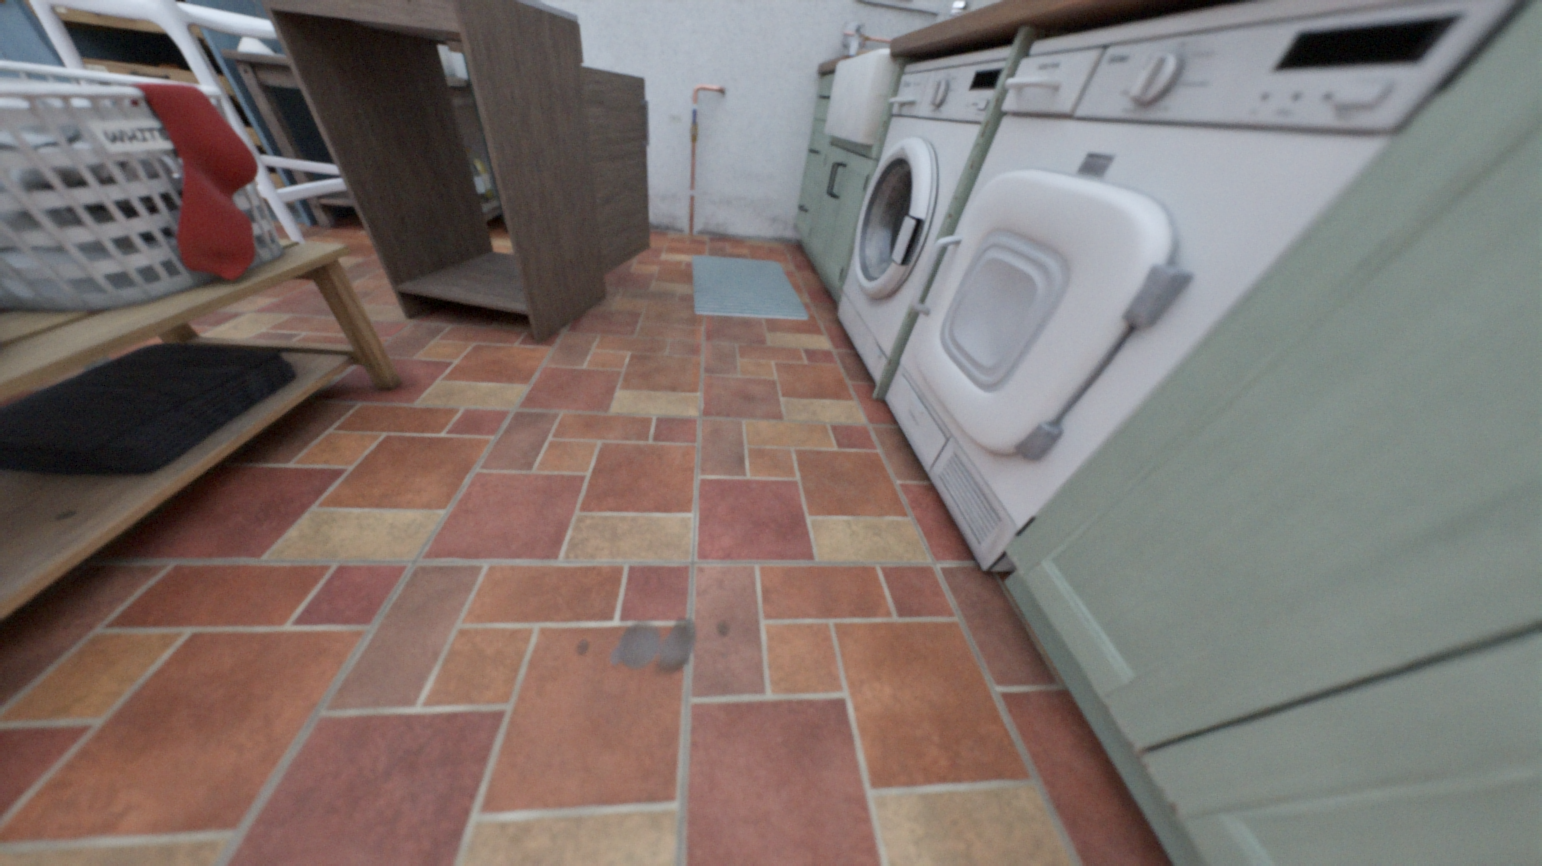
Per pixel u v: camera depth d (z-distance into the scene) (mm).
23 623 573
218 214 659
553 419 1034
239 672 555
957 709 610
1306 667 357
